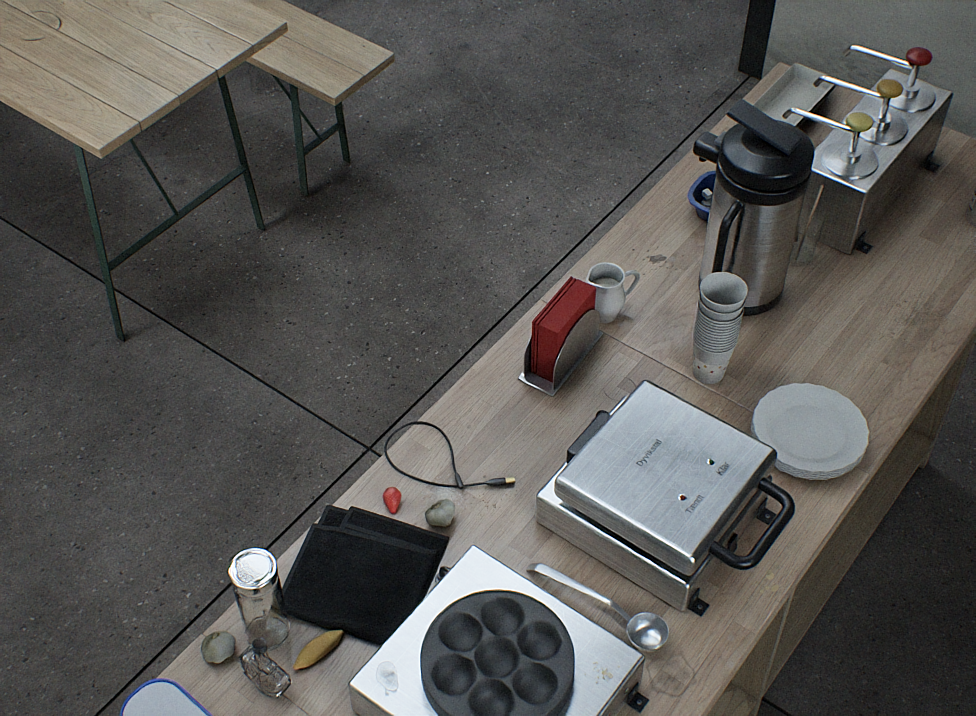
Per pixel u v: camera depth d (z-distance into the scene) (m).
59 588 3.018
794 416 2.131
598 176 3.952
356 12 4.528
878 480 3.061
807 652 2.894
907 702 2.817
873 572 3.028
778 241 2.186
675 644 1.884
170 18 3.183
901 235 2.442
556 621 1.790
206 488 3.199
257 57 3.585
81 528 3.126
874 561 3.048
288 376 3.435
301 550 1.989
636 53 4.358
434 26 4.470
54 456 3.269
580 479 1.911
